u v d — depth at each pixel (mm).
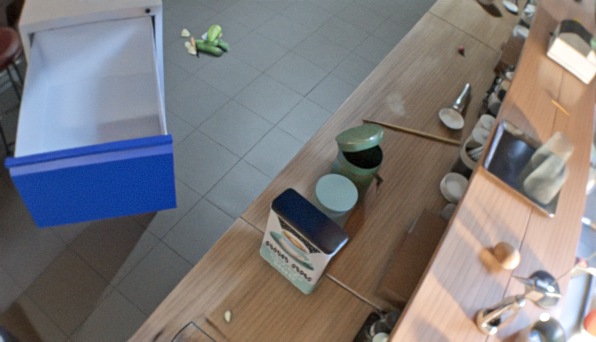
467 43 1784
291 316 991
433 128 1428
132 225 1976
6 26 2052
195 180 2177
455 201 1251
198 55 2686
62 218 1150
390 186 1256
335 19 3182
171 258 1923
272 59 2791
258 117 2485
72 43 1339
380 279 1074
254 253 1066
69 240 1868
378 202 1217
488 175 845
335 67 2853
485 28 1904
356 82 2804
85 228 1918
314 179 1223
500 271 720
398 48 1651
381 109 1432
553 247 771
